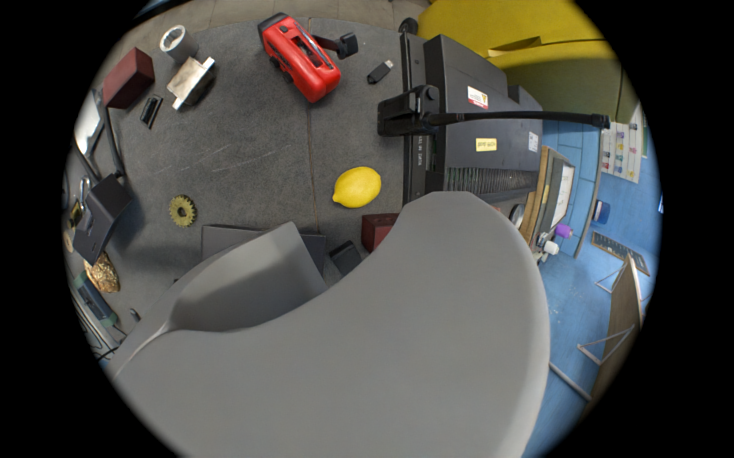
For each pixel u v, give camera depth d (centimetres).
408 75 23.2
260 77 17.9
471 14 39.7
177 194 18.1
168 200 17.6
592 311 33.1
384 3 73.1
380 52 22.0
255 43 15.5
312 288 9.4
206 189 20.0
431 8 55.4
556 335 34.8
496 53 40.1
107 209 8.1
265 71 17.9
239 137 19.8
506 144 29.7
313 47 14.2
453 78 20.7
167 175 16.6
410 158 28.1
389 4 74.2
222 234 16.2
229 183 21.2
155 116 12.8
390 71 23.7
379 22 79.0
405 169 29.7
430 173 28.5
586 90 23.8
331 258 28.6
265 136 21.1
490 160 28.8
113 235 12.9
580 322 32.9
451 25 51.7
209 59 12.9
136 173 13.7
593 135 46.9
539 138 36.1
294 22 11.9
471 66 20.9
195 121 16.3
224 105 17.4
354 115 24.5
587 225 61.4
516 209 47.6
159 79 11.0
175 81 11.2
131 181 13.5
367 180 23.2
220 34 12.7
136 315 16.7
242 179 21.7
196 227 20.7
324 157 25.1
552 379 21.5
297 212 26.2
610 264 50.0
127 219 14.3
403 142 28.6
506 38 32.7
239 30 13.6
